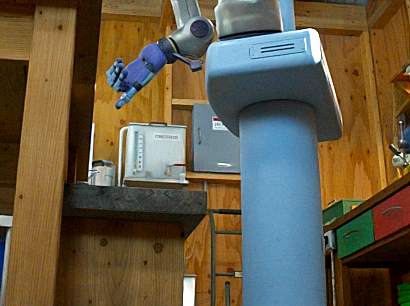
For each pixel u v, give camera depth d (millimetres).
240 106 1471
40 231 894
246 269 1319
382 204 2640
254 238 1323
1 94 1421
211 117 4126
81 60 1255
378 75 4302
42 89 991
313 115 1446
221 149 4032
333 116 1511
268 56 1308
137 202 1000
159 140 3757
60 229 948
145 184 3694
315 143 1416
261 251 1298
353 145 4202
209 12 4504
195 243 3874
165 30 4490
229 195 4019
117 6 4490
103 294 989
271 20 1375
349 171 4119
